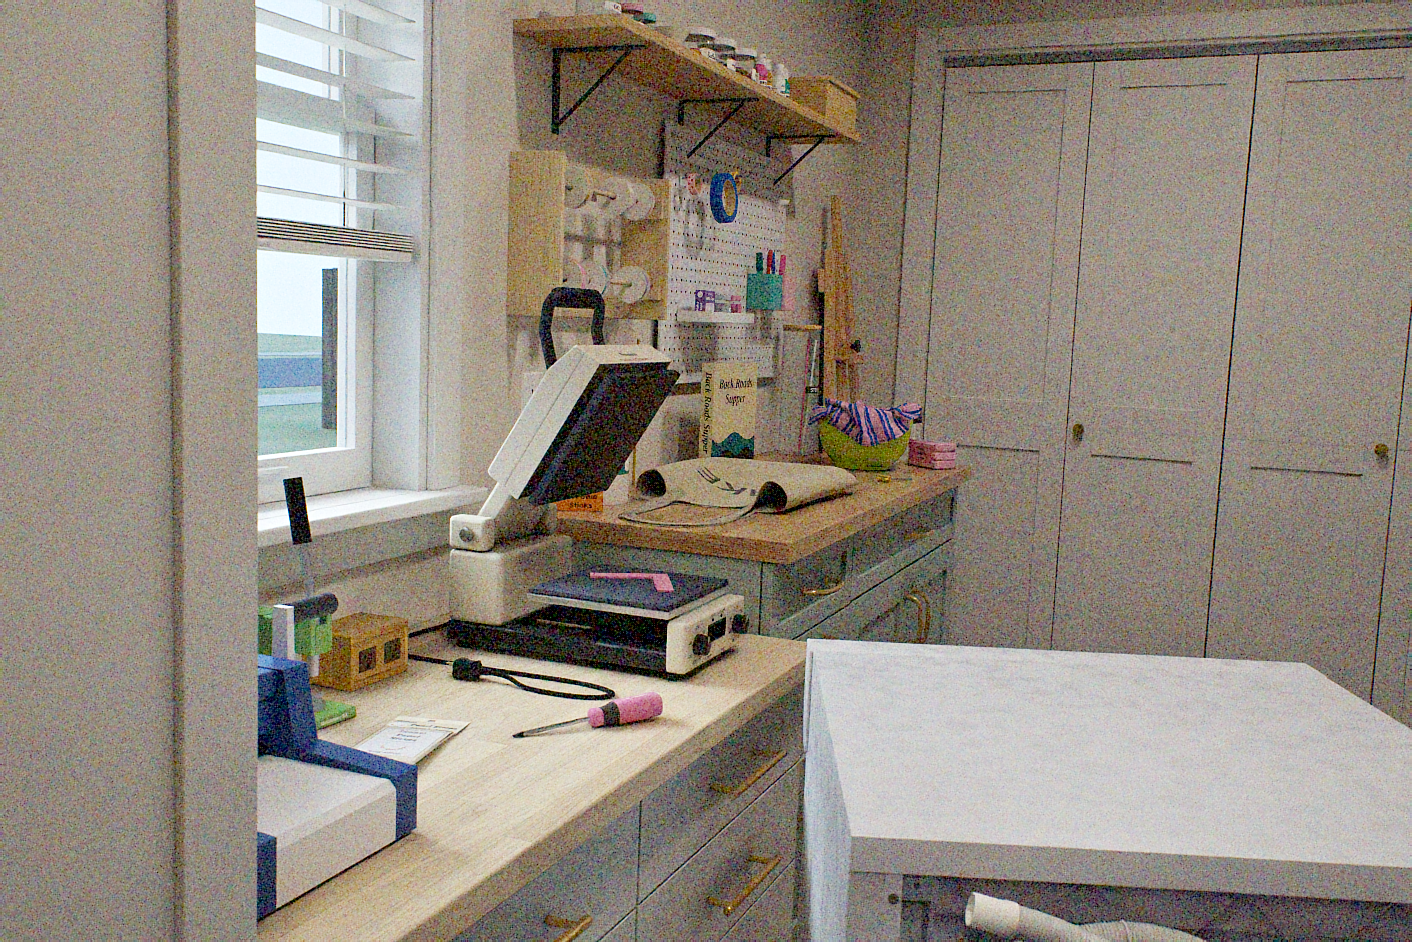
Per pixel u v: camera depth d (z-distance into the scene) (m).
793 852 2.124
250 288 0.902
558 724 1.594
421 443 2.091
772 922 2.053
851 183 4.067
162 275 0.841
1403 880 1.004
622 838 1.515
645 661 1.846
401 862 1.206
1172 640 3.913
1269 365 3.740
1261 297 3.725
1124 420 3.901
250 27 0.883
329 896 1.133
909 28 4.006
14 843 0.775
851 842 1.015
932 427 4.129
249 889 0.952
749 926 1.953
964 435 4.092
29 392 0.758
